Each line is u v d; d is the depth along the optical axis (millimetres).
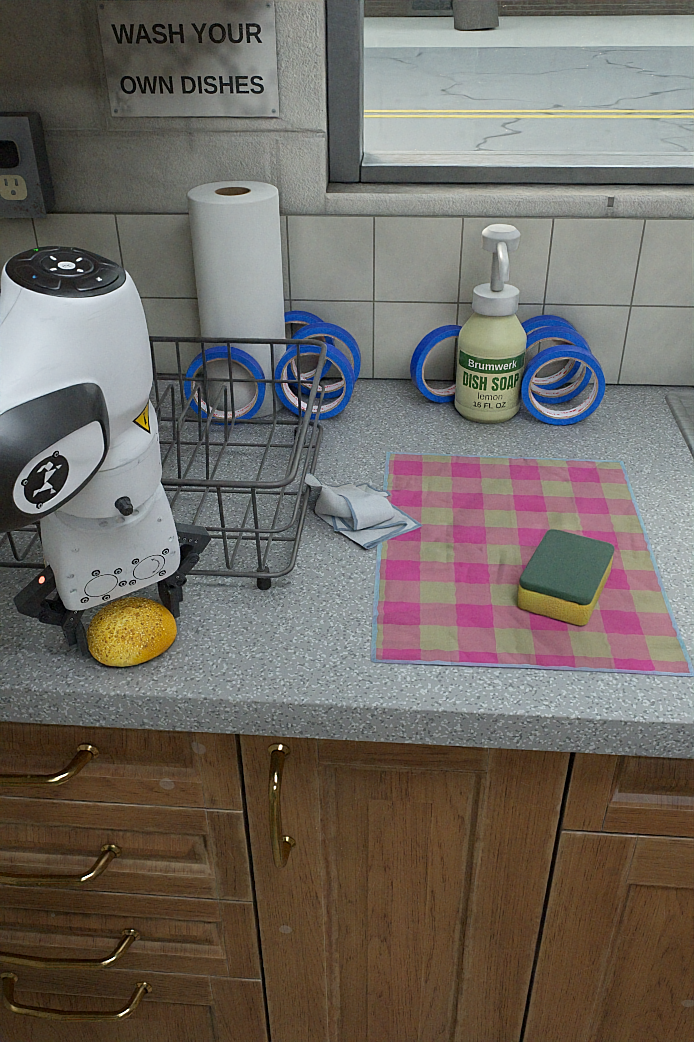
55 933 1036
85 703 761
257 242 1044
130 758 860
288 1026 1088
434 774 841
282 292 1115
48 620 737
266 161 1113
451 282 1165
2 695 764
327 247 1154
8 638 811
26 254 547
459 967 999
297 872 925
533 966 1000
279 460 1068
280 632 812
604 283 1149
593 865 880
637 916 928
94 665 780
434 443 1097
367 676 764
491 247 1036
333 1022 1083
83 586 713
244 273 1056
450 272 1158
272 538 899
